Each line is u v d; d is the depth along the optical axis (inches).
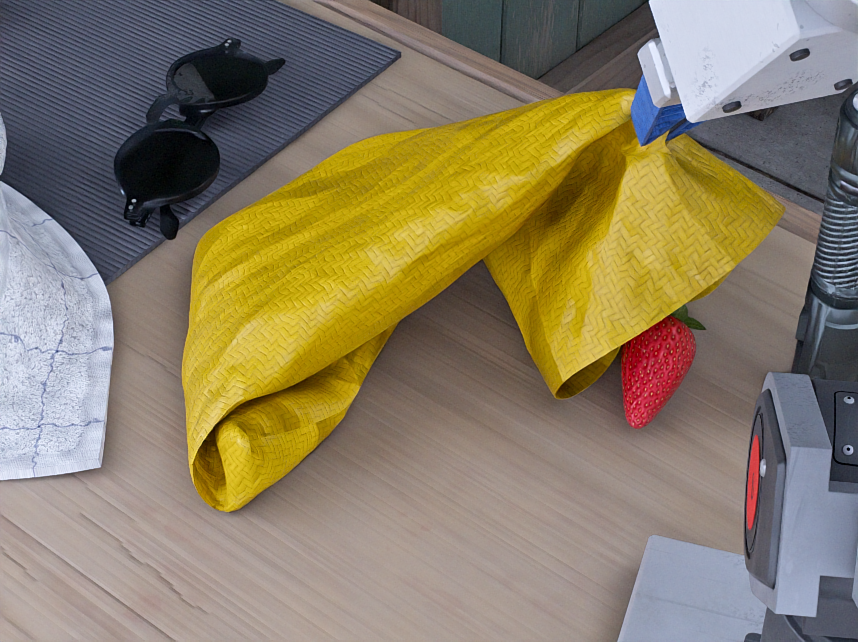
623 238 28.10
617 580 27.36
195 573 27.36
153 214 33.10
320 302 28.13
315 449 29.19
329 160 31.96
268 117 35.21
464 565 27.53
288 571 27.41
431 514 28.25
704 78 24.17
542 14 83.35
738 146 94.15
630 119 28.40
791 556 18.93
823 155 93.71
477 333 31.16
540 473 28.88
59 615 26.76
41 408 29.53
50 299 30.37
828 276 28.26
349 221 29.70
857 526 18.85
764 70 23.17
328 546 27.76
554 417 29.76
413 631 26.64
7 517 28.09
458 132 30.13
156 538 27.83
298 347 28.09
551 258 29.76
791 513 18.88
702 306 31.72
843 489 18.98
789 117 95.98
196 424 28.10
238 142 34.64
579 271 28.76
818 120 95.83
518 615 26.87
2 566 27.41
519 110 29.50
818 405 20.00
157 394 30.02
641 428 29.61
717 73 23.86
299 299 28.24
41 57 36.53
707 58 24.00
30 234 31.88
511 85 36.31
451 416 29.75
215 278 30.19
